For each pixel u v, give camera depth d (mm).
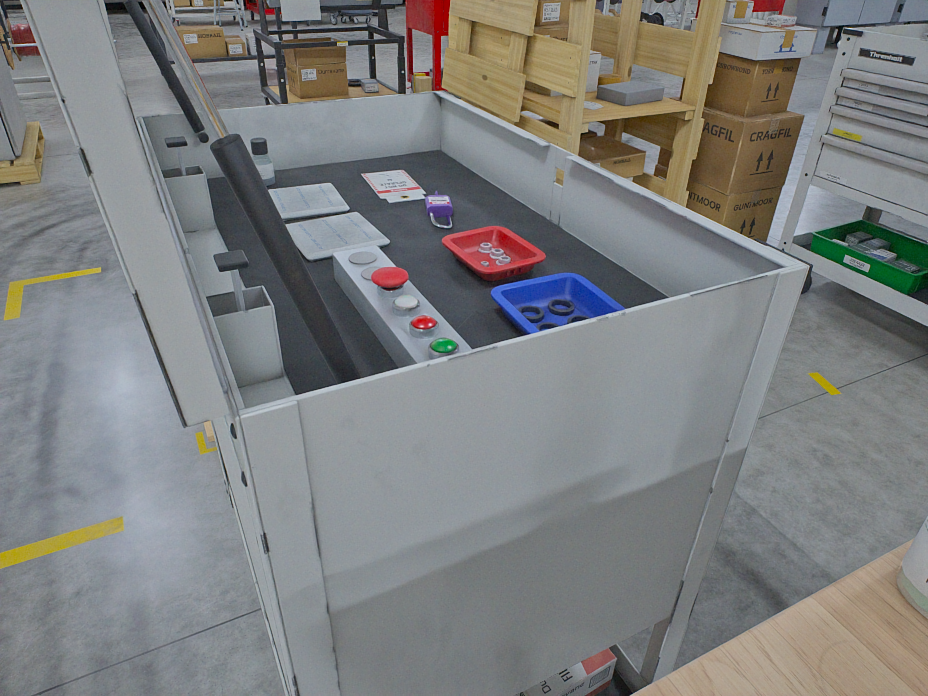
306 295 415
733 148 2658
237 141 353
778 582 1475
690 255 746
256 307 631
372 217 977
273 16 9705
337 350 447
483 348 486
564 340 519
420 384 473
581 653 817
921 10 8248
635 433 630
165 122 1038
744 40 2521
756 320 628
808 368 2200
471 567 616
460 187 1096
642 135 2924
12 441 1811
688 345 598
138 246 334
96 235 2979
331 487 483
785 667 378
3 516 1586
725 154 2702
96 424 1879
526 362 512
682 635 932
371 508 513
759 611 1411
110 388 2022
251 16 9231
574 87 2269
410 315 662
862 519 1639
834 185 2337
